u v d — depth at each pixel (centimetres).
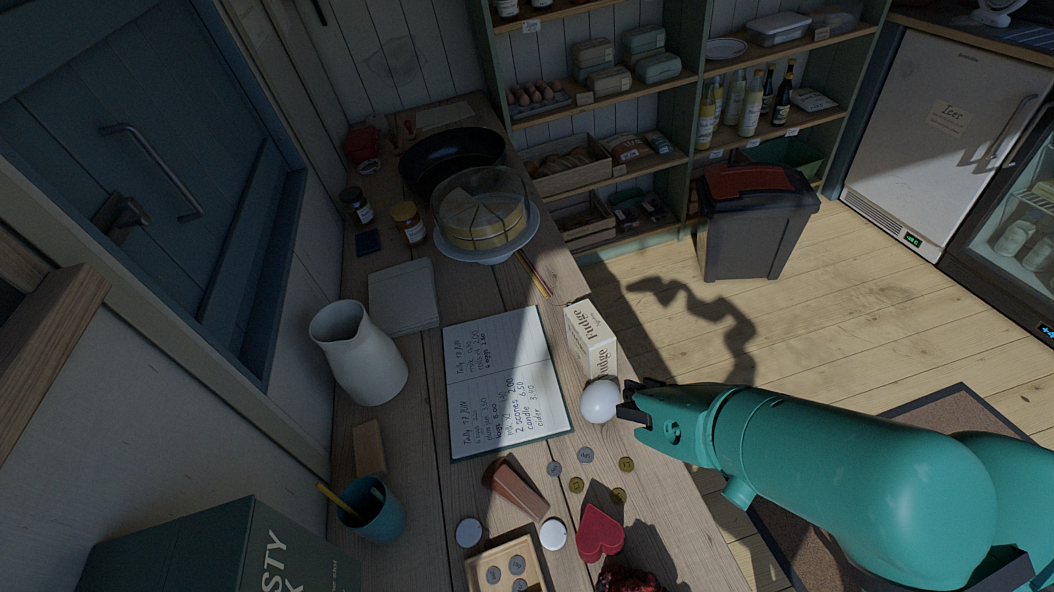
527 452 74.1
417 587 62.9
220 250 73.5
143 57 68.8
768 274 203.9
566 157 195.0
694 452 34.7
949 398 155.5
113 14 62.5
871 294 191.2
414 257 115.1
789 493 27.2
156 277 57.7
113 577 33.5
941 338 172.1
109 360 42.0
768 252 194.4
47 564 32.1
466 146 147.6
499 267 107.3
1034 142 147.9
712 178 184.2
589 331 74.7
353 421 83.6
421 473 74.5
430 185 122.4
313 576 41.4
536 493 68.9
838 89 204.4
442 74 178.8
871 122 201.9
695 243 229.9
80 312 35.5
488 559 63.4
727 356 181.2
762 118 210.8
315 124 133.8
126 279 46.8
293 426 70.6
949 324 175.6
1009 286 167.5
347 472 76.7
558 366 85.0
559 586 60.3
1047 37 142.7
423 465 75.4
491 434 76.3
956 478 21.7
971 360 164.2
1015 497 24.4
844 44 195.0
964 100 163.9
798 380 169.3
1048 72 139.6
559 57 185.8
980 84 157.7
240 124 94.8
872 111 202.1
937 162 179.4
